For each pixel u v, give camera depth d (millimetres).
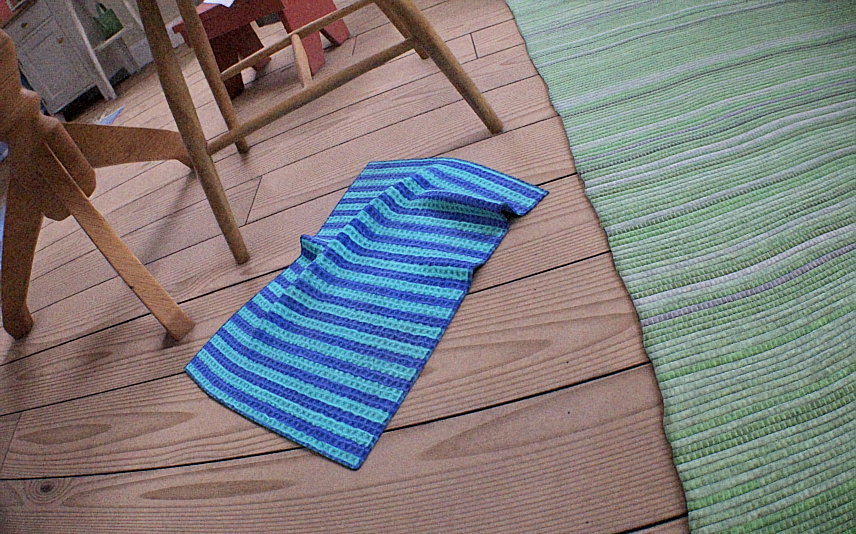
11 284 922
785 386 388
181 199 1104
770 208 520
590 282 559
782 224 499
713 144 623
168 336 772
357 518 463
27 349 939
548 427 463
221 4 1223
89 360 814
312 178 936
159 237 1020
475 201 674
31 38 2164
